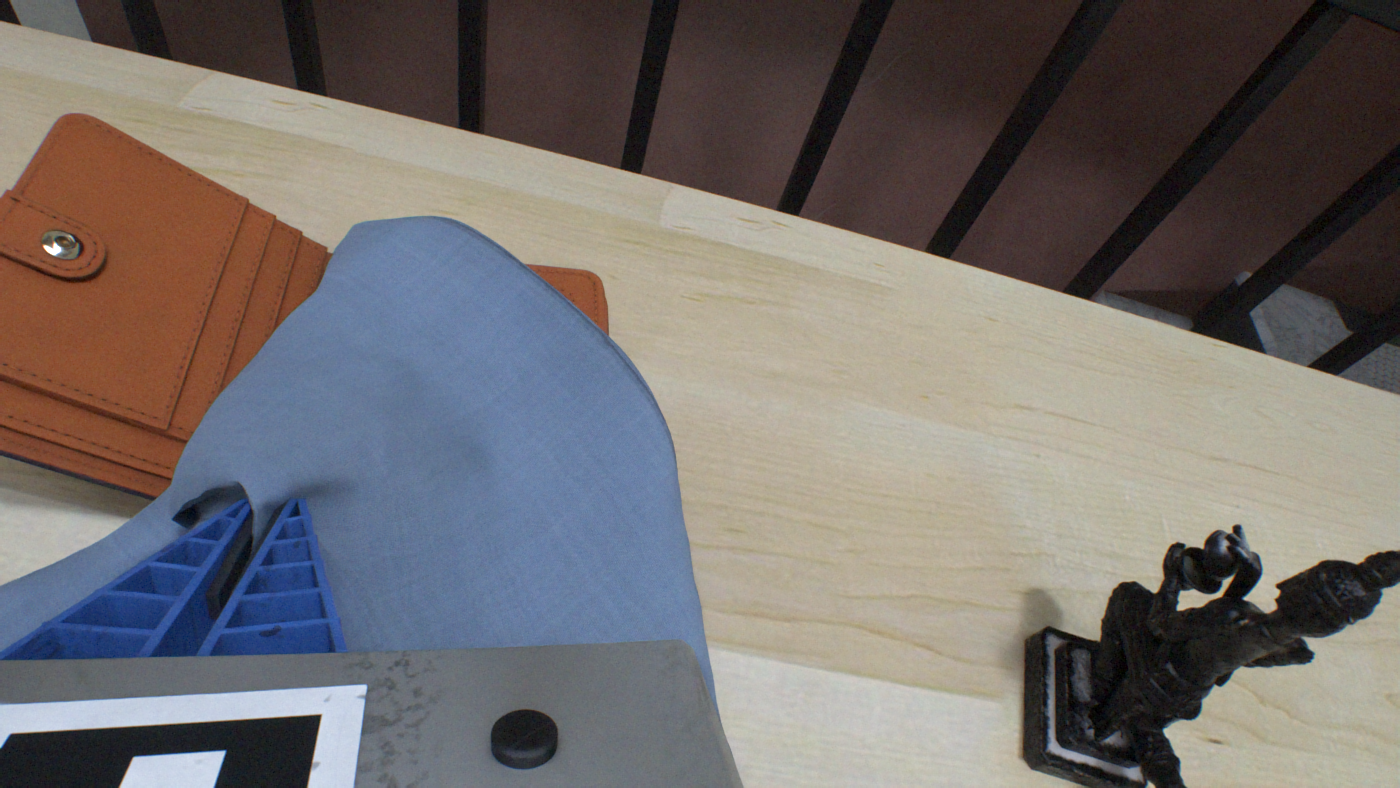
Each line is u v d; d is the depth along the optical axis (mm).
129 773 59
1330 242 519
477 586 193
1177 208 1739
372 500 167
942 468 282
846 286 326
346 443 161
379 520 170
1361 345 591
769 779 207
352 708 69
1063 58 449
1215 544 198
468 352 227
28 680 66
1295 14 1355
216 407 172
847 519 261
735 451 266
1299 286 1857
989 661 242
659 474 223
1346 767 248
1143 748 207
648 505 218
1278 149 1577
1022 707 235
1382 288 1818
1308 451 337
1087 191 1745
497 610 196
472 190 310
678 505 225
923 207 1858
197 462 147
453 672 75
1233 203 1702
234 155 293
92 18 1730
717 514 251
